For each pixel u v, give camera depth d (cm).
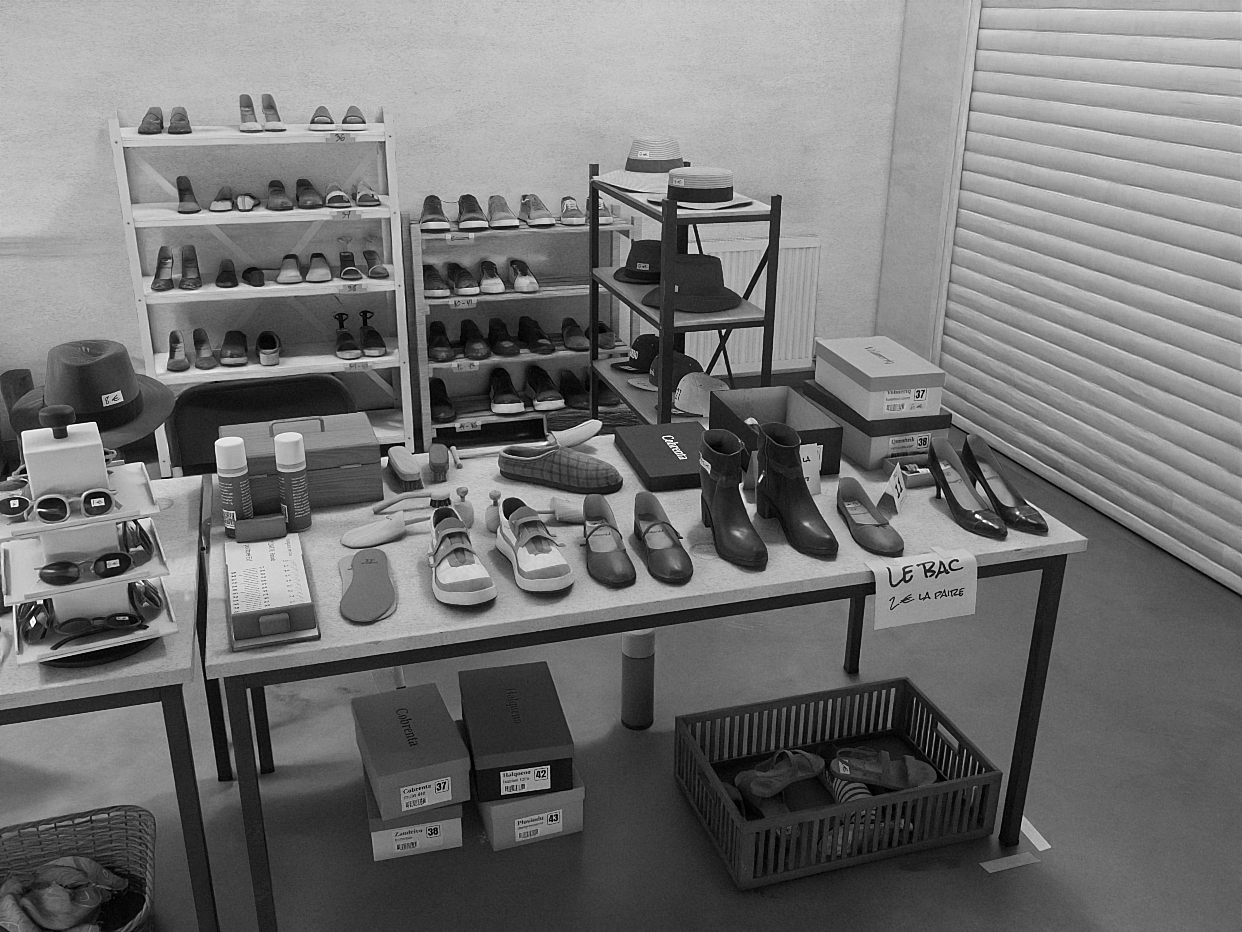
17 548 182.1
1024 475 448.6
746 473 250.8
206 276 437.5
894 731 286.2
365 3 430.6
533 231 443.5
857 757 271.0
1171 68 361.1
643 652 280.4
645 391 392.1
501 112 459.8
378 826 240.6
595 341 423.9
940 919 230.5
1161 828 256.9
